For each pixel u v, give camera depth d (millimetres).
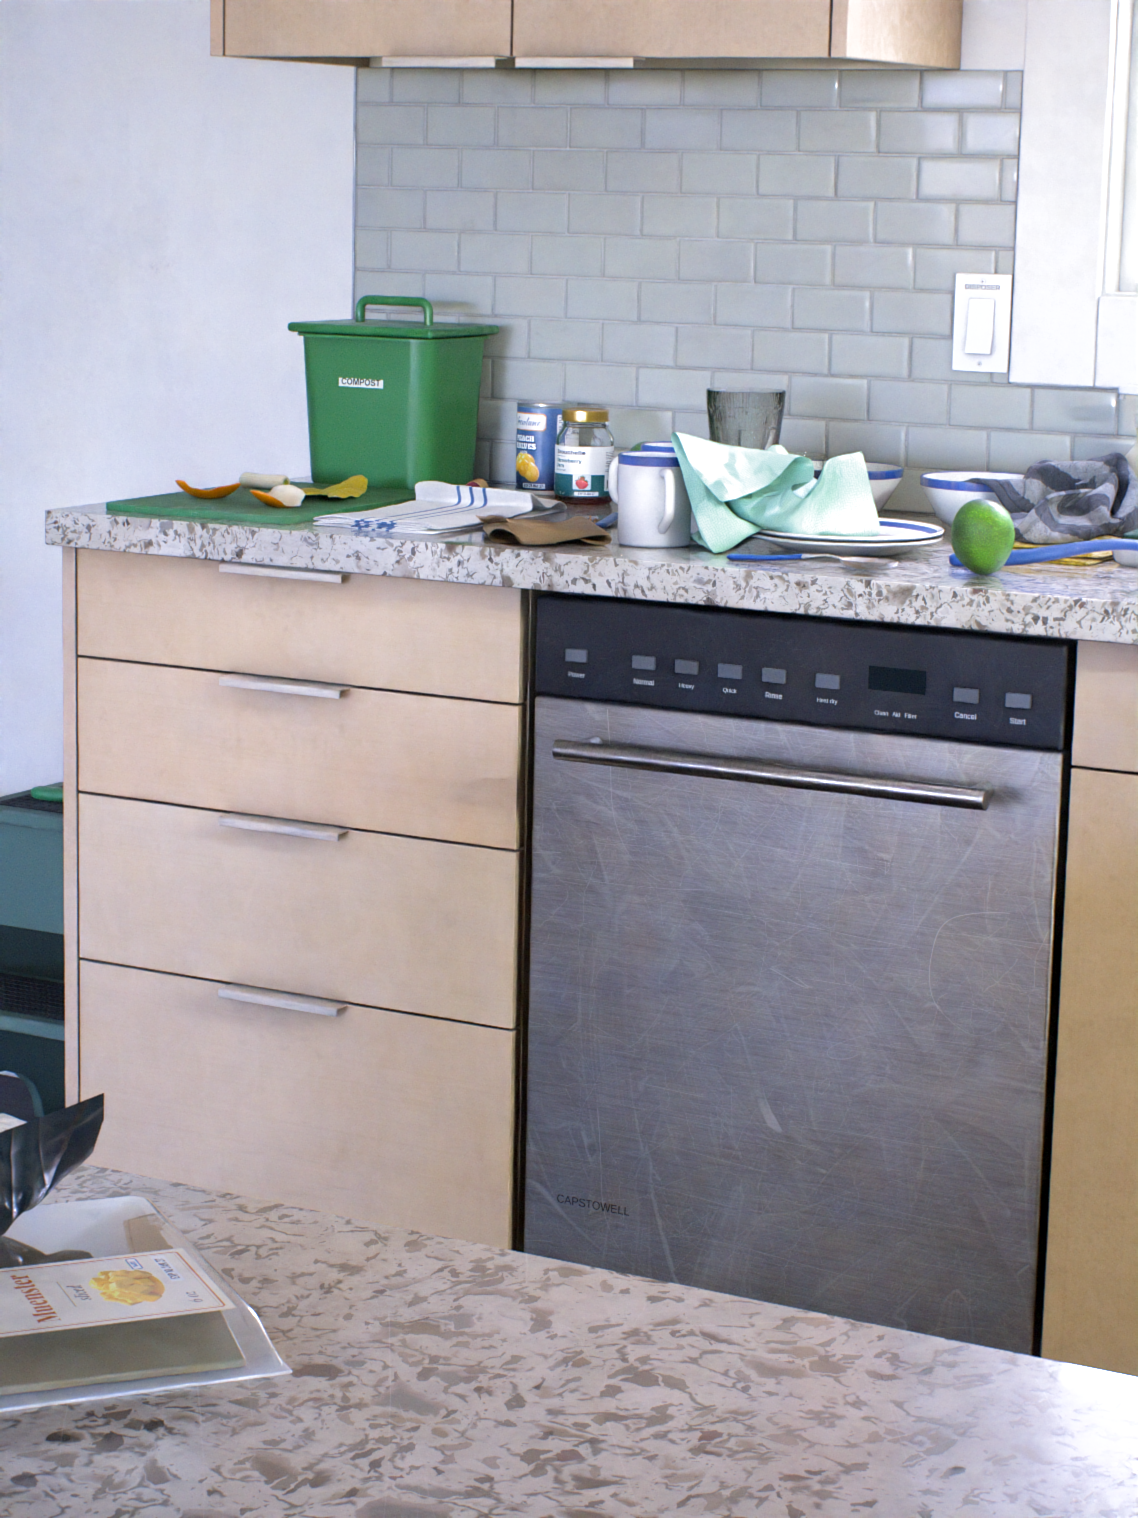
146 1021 3723
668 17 3522
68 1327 1023
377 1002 3563
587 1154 3459
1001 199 3705
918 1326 3298
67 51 4316
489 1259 1157
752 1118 3355
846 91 3777
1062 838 3157
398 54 3693
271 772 3586
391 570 3436
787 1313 1108
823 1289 3345
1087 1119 3174
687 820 3340
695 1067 3379
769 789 3288
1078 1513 946
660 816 3354
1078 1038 3166
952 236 3740
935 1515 943
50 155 4355
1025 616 3096
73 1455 973
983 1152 3233
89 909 3739
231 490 3708
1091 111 3631
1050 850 3150
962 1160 3246
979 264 3729
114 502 3656
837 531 3389
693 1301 1118
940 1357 1070
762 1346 1076
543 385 4031
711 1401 1027
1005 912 3182
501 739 3435
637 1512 940
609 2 3554
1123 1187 3167
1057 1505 952
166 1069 3720
